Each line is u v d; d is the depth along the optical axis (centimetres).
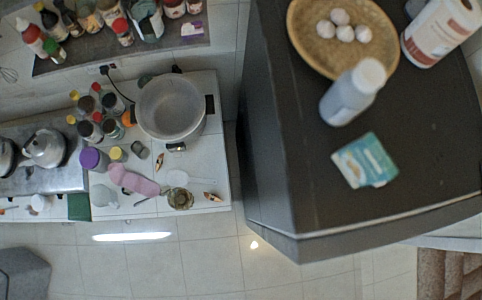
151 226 201.4
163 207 121.5
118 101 117.2
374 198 56.3
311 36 62.0
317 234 55.6
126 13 81.8
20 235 192.8
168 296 192.3
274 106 59.9
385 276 200.3
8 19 66.0
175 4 74.8
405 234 55.2
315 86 60.0
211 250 200.2
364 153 44.8
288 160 56.9
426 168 57.9
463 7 40.9
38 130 123.0
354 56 61.6
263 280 197.6
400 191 56.7
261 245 202.3
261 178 93.1
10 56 85.7
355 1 63.7
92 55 78.7
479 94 75.2
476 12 41.2
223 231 203.1
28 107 134.7
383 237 54.9
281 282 197.7
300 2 61.6
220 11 91.7
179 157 119.2
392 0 66.4
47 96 128.3
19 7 45.8
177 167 124.8
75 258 193.2
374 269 201.2
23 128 134.9
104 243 197.0
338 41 62.1
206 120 124.3
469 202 57.0
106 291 190.0
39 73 77.2
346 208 55.7
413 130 59.4
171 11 77.4
